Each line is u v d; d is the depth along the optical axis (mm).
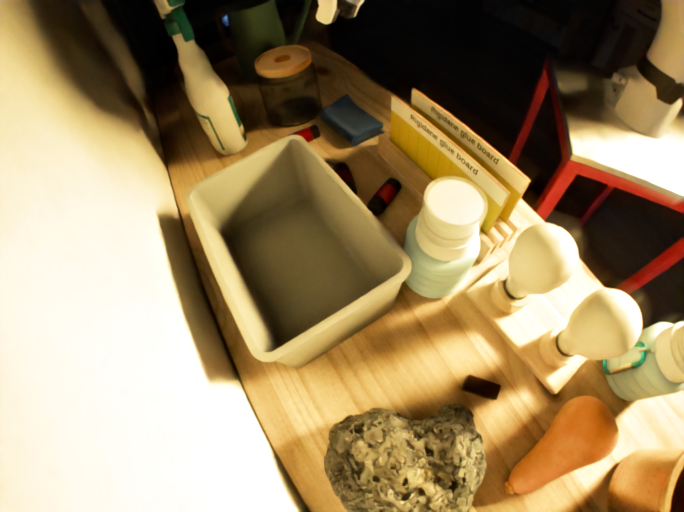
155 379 165
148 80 687
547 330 299
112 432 104
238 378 318
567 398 271
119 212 229
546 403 272
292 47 456
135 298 193
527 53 2277
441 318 329
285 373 313
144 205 301
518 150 952
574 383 278
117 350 143
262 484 208
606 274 1229
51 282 113
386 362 312
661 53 362
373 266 333
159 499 104
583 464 200
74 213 157
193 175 471
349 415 270
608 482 219
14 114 116
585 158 454
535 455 226
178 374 197
